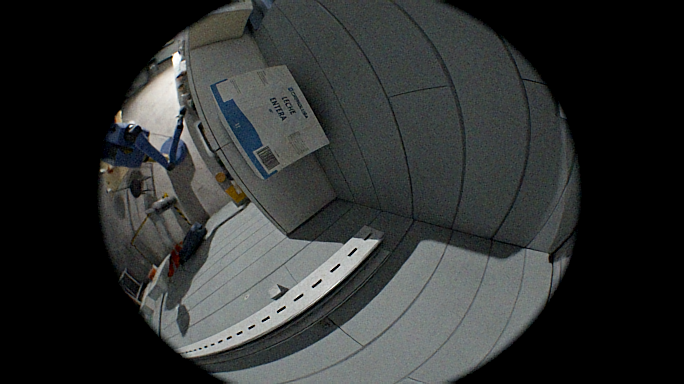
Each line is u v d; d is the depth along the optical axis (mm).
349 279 242
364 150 350
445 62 77
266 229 659
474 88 80
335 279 207
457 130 155
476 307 90
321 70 227
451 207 259
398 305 188
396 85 169
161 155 443
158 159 421
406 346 90
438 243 279
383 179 375
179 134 560
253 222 797
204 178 1519
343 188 572
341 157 440
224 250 603
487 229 195
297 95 243
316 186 573
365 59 153
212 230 1022
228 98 153
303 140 285
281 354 100
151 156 335
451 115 145
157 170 827
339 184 573
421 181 286
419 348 73
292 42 166
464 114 126
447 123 160
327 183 606
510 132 76
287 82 215
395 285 236
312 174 550
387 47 108
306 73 255
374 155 338
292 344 136
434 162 231
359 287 252
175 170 1108
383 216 455
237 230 783
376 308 200
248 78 158
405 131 233
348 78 212
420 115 186
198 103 199
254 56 230
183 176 1239
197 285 347
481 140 130
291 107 245
